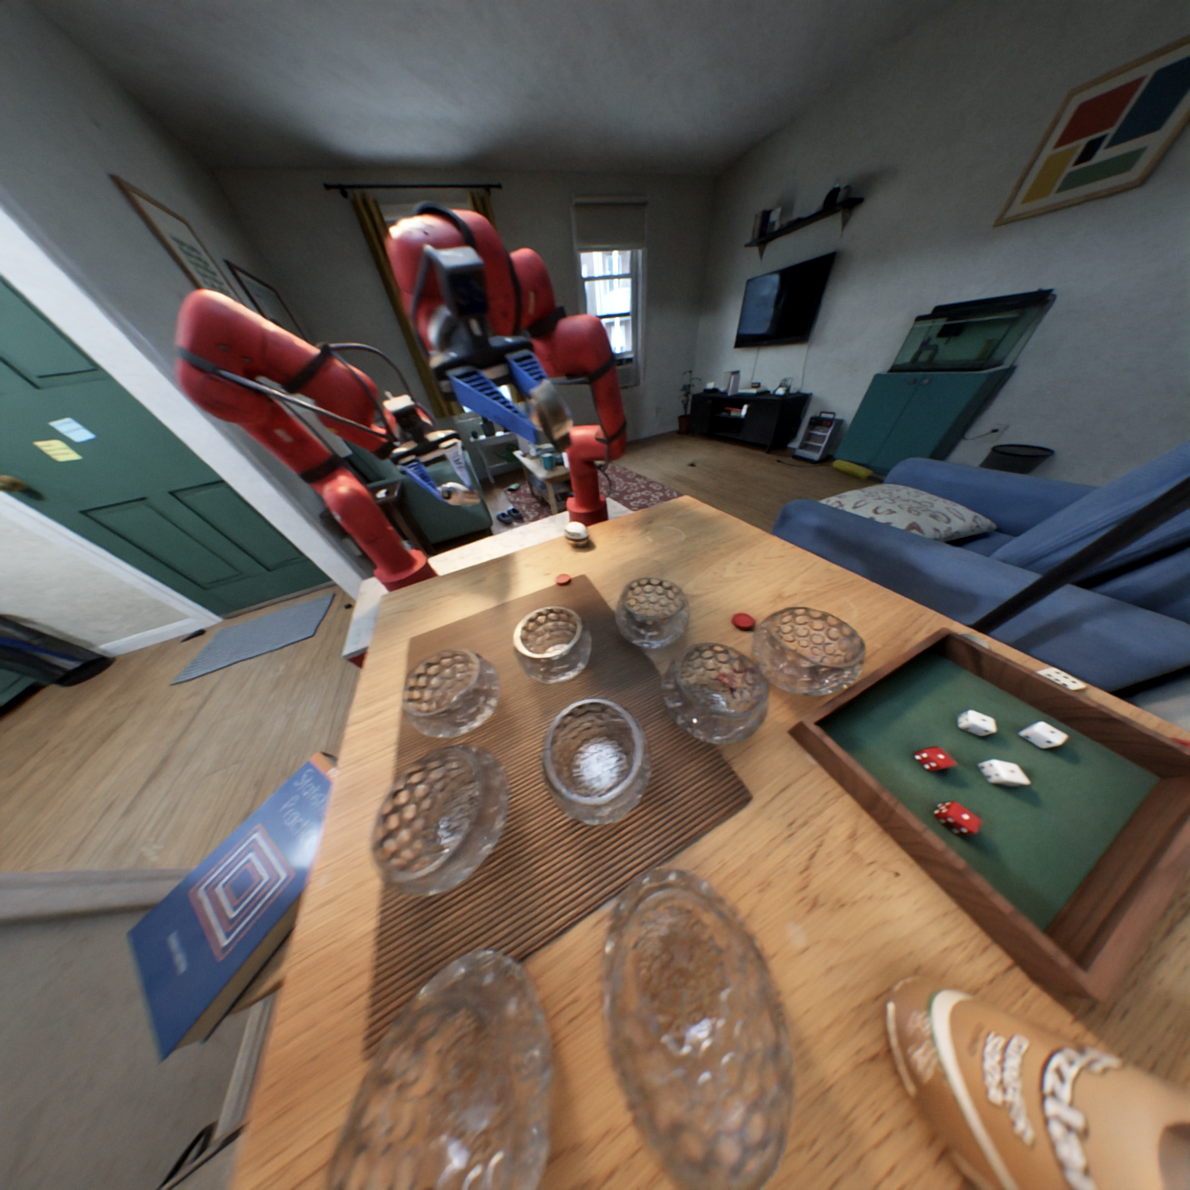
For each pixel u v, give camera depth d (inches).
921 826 7.29
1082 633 19.54
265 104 55.50
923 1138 5.09
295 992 7.26
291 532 51.55
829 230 85.17
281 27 44.53
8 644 53.32
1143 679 18.44
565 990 6.80
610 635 15.13
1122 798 8.01
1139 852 6.82
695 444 139.52
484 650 15.42
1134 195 49.32
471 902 8.08
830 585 16.11
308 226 77.63
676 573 18.65
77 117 37.29
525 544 32.25
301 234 77.95
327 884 8.83
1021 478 33.97
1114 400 57.53
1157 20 43.52
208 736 45.66
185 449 51.21
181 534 58.24
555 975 6.99
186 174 56.70
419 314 12.20
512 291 14.67
